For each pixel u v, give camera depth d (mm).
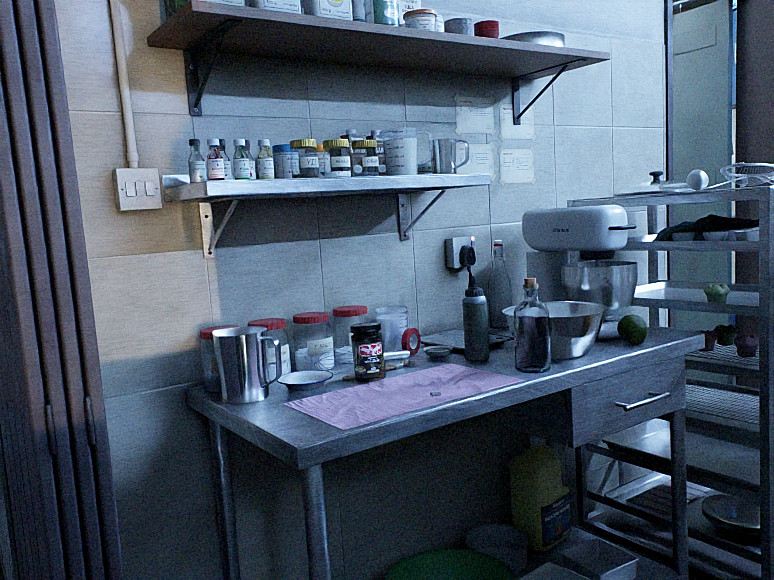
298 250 1693
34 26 905
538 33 1813
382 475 1888
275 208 1650
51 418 941
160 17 1469
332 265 1753
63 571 968
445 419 1280
